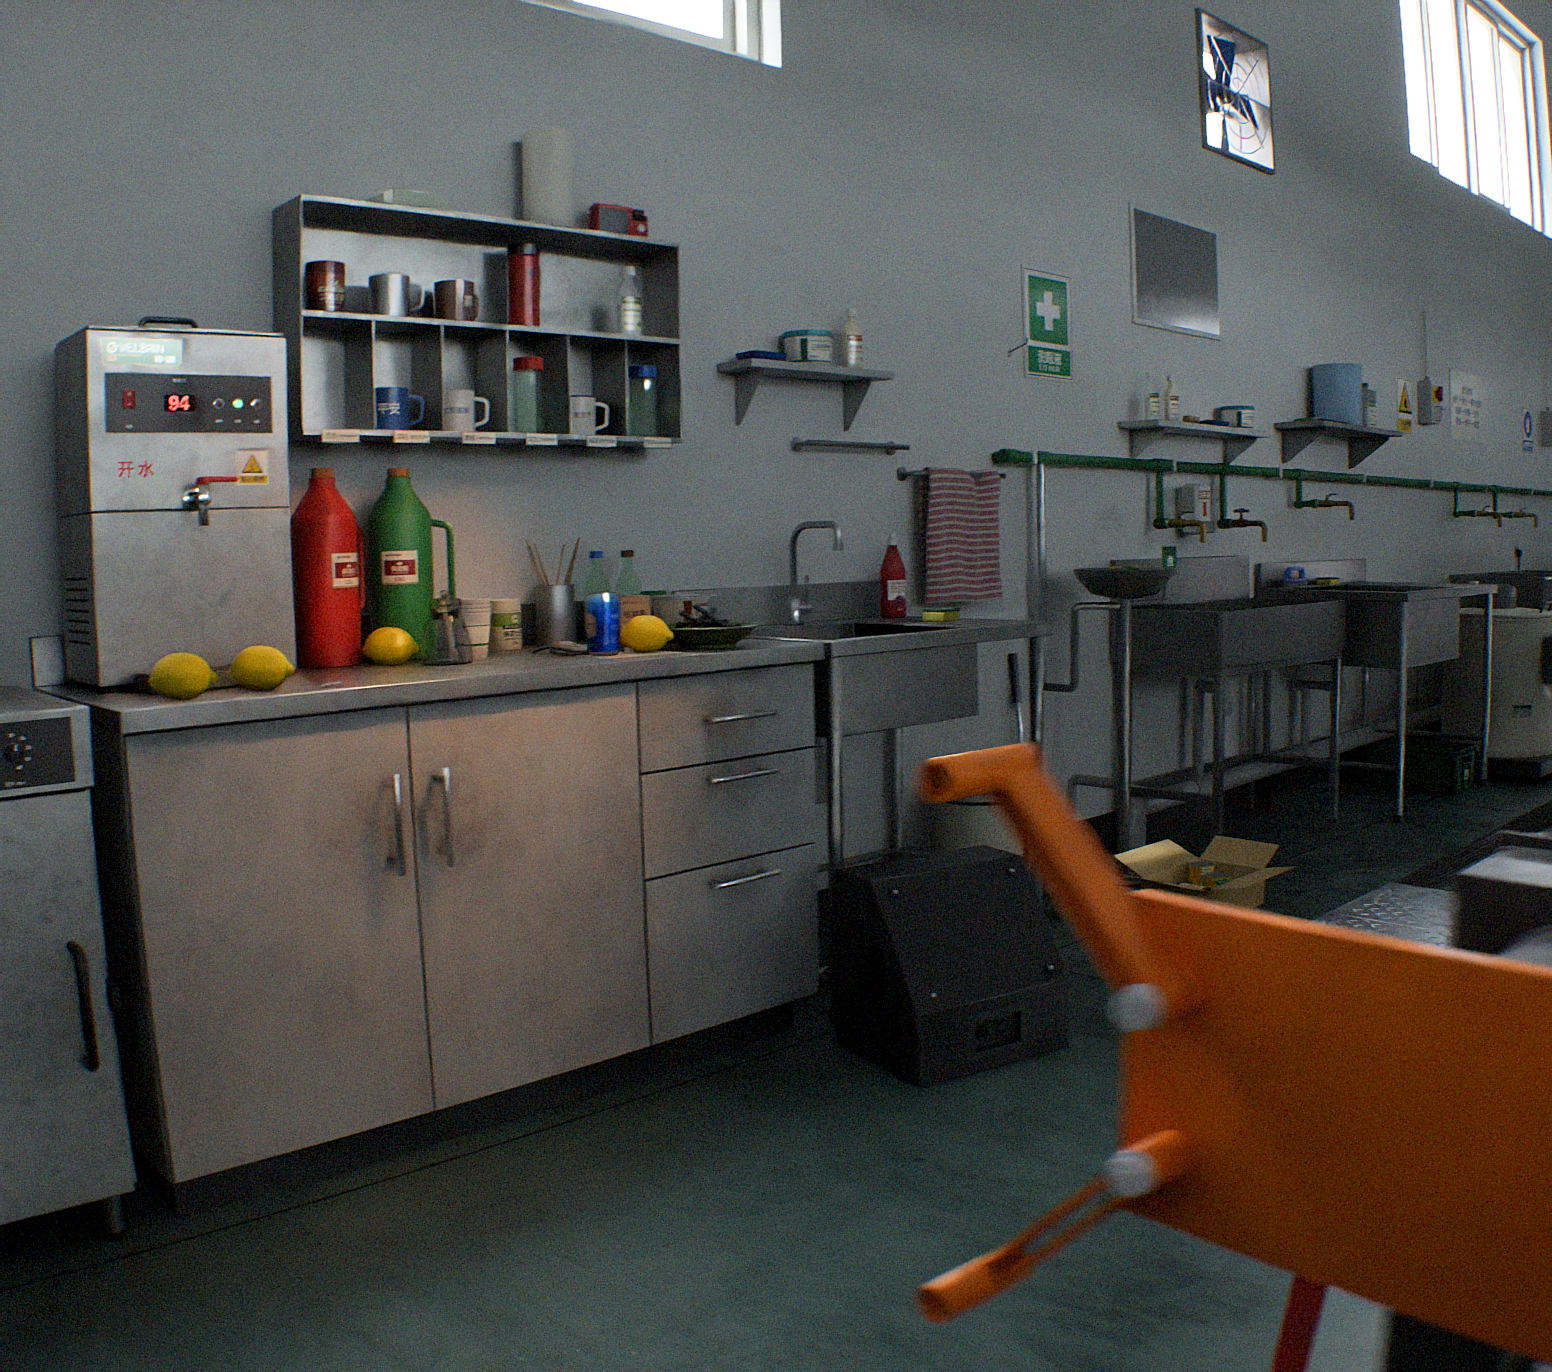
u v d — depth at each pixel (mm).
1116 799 4251
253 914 2118
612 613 2685
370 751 2247
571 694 2515
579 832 2545
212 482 2287
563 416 2967
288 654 2405
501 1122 2538
